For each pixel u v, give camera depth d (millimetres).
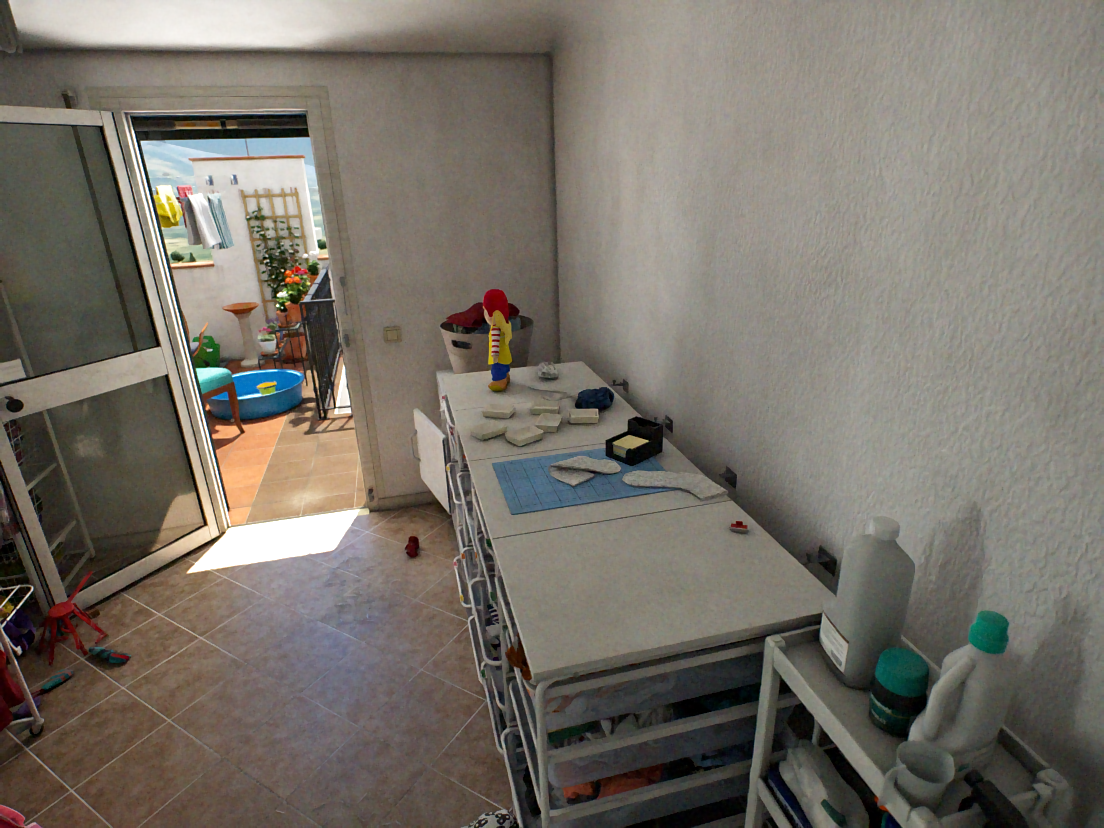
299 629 2730
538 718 1099
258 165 6226
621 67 2248
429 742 2168
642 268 2276
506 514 1542
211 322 6610
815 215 1327
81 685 2465
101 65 2669
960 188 987
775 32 1385
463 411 2212
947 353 1047
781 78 1384
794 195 1387
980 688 847
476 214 3246
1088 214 812
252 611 2853
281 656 2579
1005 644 843
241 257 6469
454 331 2962
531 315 3502
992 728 878
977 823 832
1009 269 924
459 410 2222
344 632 2703
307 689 2409
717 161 1686
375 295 3262
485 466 1795
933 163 1030
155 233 2953
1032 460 924
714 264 1766
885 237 1148
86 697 2406
